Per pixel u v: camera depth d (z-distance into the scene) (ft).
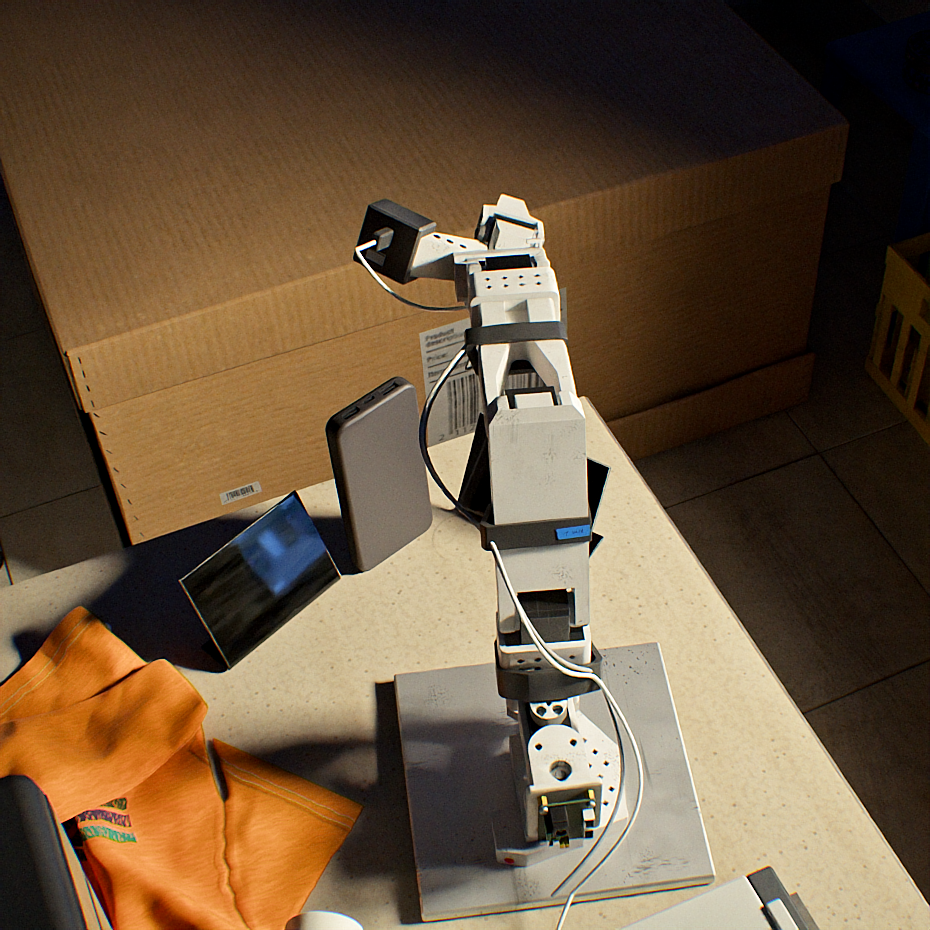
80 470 7.931
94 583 3.625
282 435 6.761
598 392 7.378
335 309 6.320
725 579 7.315
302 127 6.907
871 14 9.499
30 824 1.447
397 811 3.188
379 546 3.592
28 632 3.531
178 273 6.232
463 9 7.583
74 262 6.314
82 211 6.547
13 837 1.434
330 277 6.207
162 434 6.477
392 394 3.352
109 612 3.565
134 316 6.068
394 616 3.534
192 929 2.957
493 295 3.073
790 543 7.450
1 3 7.809
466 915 3.011
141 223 6.466
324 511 3.756
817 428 7.963
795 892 2.886
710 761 3.244
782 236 7.181
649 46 7.250
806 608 7.180
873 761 6.601
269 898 3.047
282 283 6.161
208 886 3.068
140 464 6.540
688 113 6.851
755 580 7.304
